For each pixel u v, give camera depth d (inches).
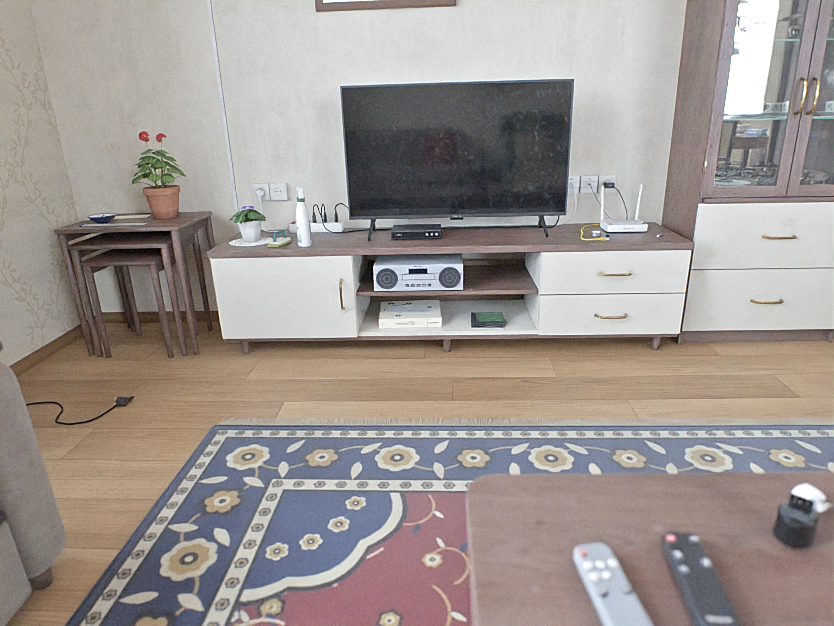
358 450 69.70
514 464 65.95
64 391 87.53
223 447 71.17
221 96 100.56
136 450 71.14
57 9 96.67
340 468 66.22
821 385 82.17
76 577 51.12
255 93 100.41
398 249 89.17
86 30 97.72
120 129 103.53
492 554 29.26
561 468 64.92
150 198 96.84
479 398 81.78
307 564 51.98
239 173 105.55
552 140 91.02
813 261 91.28
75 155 105.53
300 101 100.60
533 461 66.40
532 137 90.98
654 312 91.40
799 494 31.68
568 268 89.41
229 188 106.62
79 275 94.67
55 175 103.27
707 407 77.26
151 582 50.28
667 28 94.02
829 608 25.24
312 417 77.95
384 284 92.49
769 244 90.61
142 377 91.67
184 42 97.85
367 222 107.86
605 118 99.51
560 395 81.90
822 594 26.00
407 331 95.33
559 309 91.88
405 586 49.23
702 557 27.46
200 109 101.74
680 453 66.95
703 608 24.62
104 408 81.93
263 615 46.65
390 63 97.79
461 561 51.82
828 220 88.85
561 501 33.09
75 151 105.26
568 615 25.51
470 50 96.54
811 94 82.46
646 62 96.02
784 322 95.18
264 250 90.21
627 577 27.49
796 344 96.62
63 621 46.50
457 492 61.36
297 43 97.23
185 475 65.67
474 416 76.96
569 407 78.50
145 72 99.84
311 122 101.80
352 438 72.34
